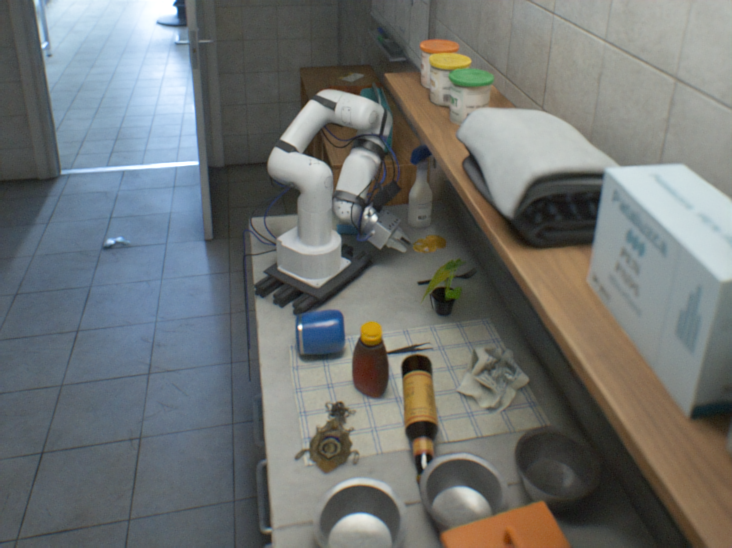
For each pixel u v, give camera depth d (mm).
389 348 1451
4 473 2159
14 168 3945
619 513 1110
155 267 3218
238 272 3204
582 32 1241
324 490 1131
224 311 2936
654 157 1046
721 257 682
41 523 2007
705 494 623
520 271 943
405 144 2347
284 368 1389
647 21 1045
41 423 2347
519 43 1515
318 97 1688
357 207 1653
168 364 2630
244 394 2502
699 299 682
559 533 934
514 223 1035
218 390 2516
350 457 1190
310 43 4089
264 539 1986
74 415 2384
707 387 695
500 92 1626
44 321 2836
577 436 1186
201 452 2259
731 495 623
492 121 1142
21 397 2451
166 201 3801
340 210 1651
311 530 1064
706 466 651
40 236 3429
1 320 2832
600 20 1178
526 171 987
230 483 2154
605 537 1070
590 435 1248
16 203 3723
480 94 1393
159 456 2239
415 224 1906
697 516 602
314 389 1335
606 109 1174
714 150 913
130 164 4210
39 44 3780
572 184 977
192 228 3549
